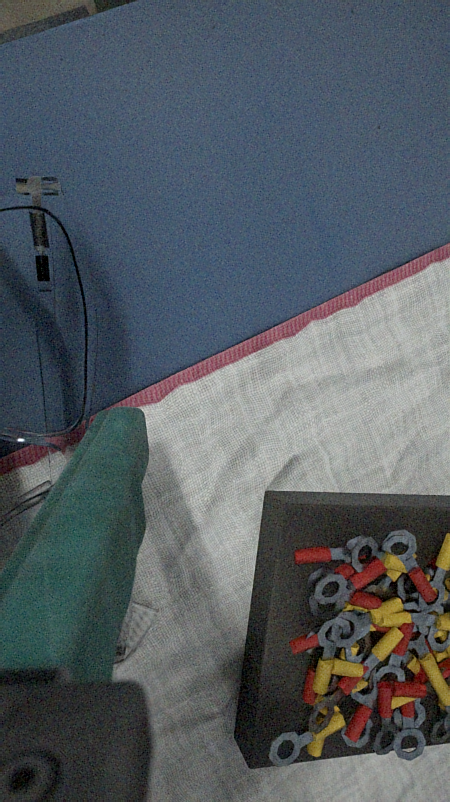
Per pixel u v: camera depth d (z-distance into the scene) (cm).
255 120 17.5
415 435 20.8
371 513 18.8
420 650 19.4
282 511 17.9
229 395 18.5
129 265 17.0
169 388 17.8
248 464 19.0
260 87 17.4
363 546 18.9
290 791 21.4
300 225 18.5
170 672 19.1
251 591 19.7
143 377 17.7
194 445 18.4
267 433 19.1
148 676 18.8
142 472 14.1
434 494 21.4
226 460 18.8
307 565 18.4
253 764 18.9
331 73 18.0
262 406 18.9
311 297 18.9
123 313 17.2
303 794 21.6
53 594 7.4
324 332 19.1
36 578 7.7
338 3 17.8
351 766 22.1
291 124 17.9
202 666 19.4
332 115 18.2
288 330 18.7
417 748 19.8
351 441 20.1
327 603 18.0
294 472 19.6
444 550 19.0
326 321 19.1
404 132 19.1
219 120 17.2
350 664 18.5
